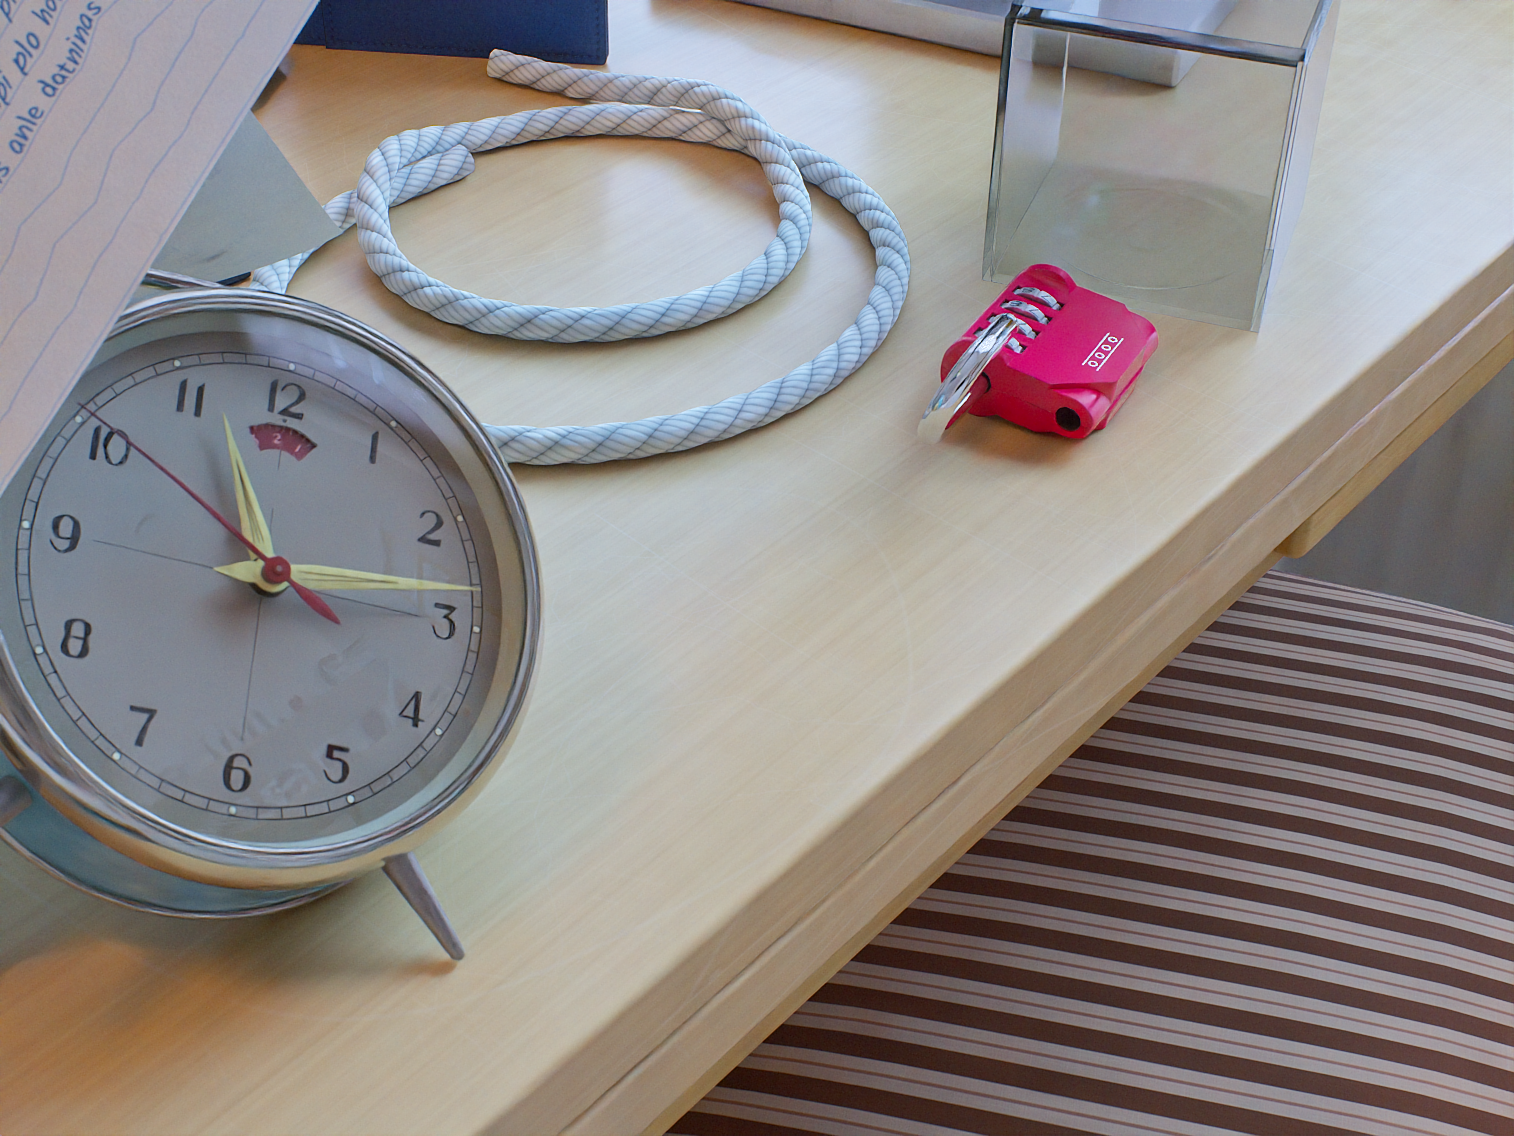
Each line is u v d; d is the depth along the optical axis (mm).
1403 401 600
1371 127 679
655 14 739
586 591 481
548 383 550
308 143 655
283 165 507
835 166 629
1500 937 737
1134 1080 682
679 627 471
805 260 603
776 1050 694
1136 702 824
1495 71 715
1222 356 567
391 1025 380
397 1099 367
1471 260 611
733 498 511
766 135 635
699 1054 417
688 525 502
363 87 688
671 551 494
